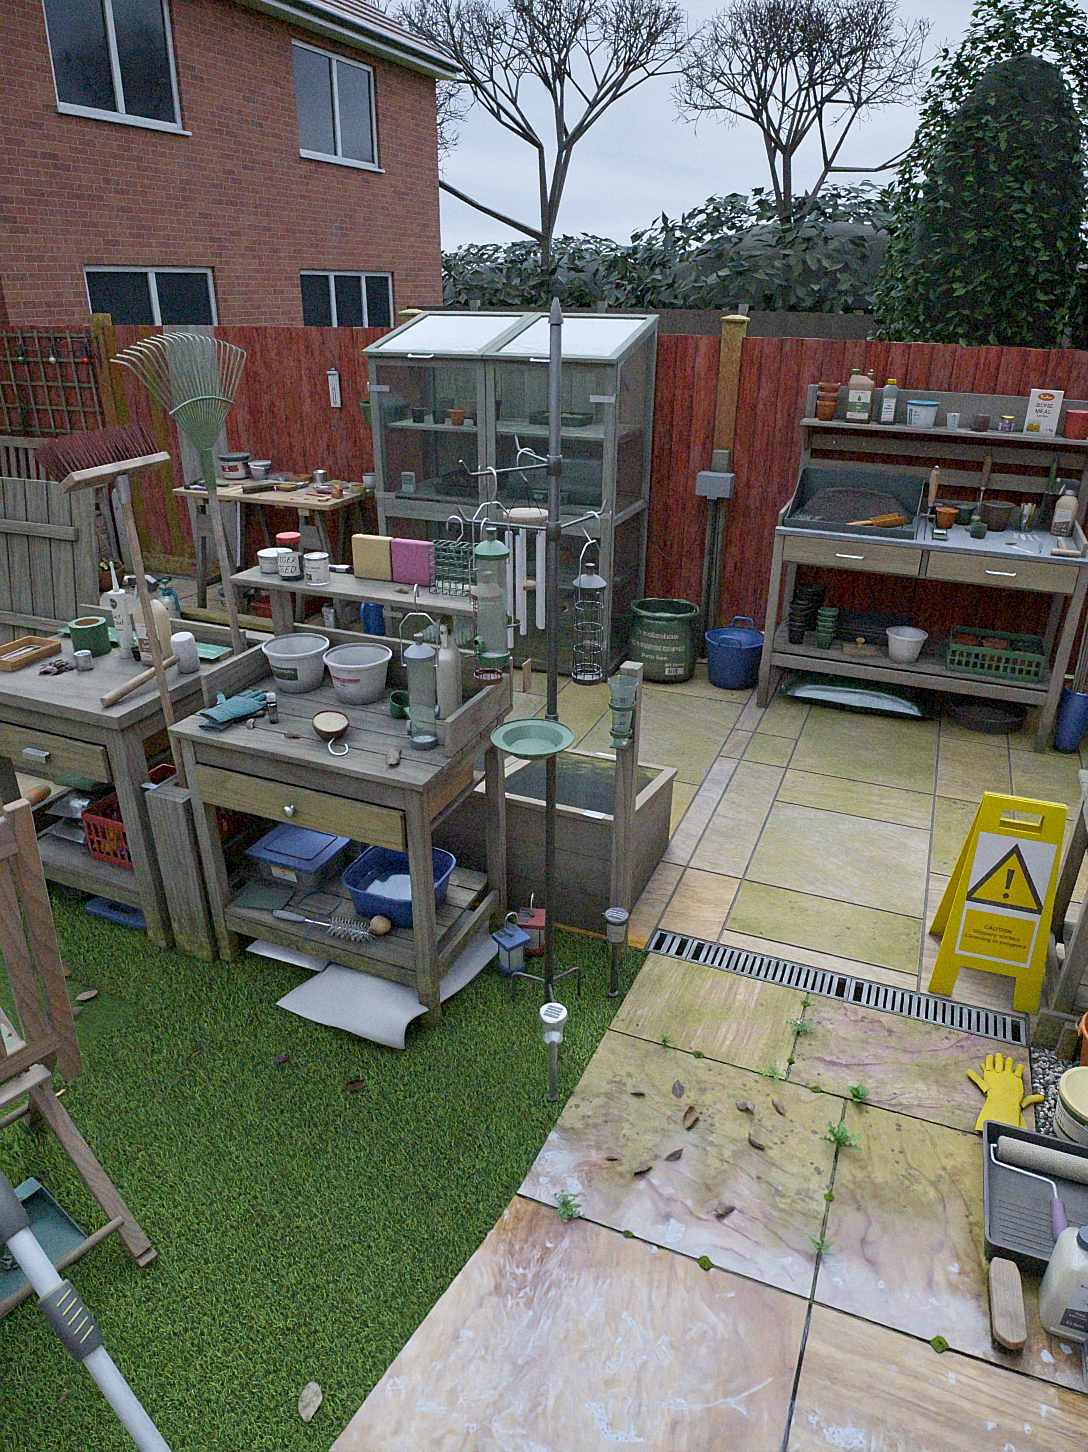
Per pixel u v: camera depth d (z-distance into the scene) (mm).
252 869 3043
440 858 2782
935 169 8033
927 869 3280
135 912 2997
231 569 5530
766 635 4381
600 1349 1689
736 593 5016
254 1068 2415
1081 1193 2027
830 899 3116
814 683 4517
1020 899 2558
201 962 2796
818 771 3938
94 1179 1932
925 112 8239
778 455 4640
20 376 6352
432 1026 2547
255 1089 2349
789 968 2789
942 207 8060
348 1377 1723
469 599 2403
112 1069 2415
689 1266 1840
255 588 5880
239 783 2435
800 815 3606
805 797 3735
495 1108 2316
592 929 2938
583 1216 1925
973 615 4589
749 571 4933
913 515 4401
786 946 2883
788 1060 2413
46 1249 1925
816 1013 2603
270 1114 2285
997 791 3789
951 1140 2170
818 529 4128
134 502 6390
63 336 6048
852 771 3937
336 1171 2145
